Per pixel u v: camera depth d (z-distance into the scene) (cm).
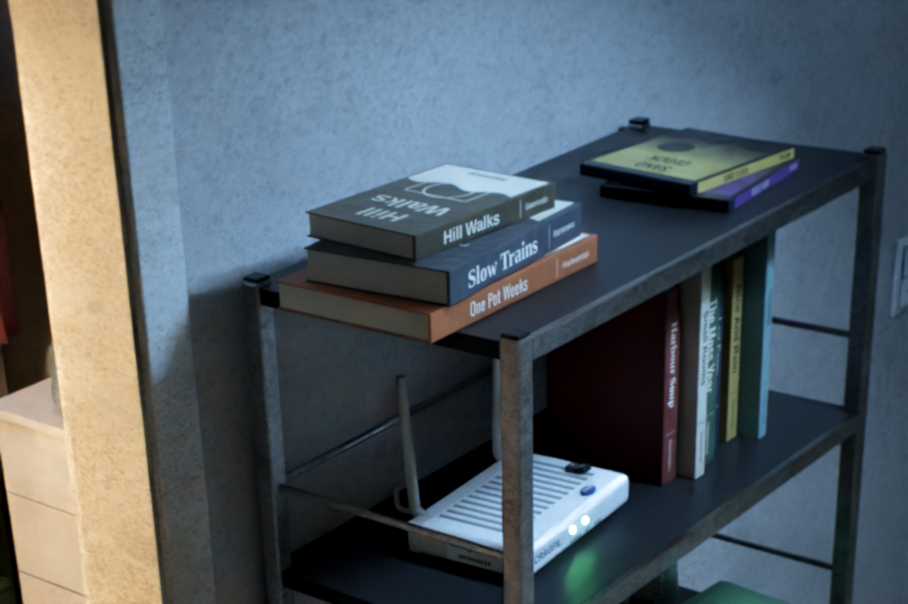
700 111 218.3
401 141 176.8
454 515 174.1
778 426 197.2
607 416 186.7
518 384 146.0
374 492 187.7
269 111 161.7
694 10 211.6
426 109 178.5
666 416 182.4
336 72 167.1
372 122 172.7
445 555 172.3
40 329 409.8
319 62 165.0
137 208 150.8
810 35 234.6
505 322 149.7
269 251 166.3
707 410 186.6
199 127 155.6
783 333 250.1
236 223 162.0
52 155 154.0
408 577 171.1
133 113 147.8
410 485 173.9
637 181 177.8
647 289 157.6
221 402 166.4
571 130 198.5
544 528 170.5
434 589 168.7
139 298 154.1
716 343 184.5
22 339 415.5
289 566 174.5
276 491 170.2
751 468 188.1
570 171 189.1
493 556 155.5
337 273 152.1
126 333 156.3
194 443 163.2
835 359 265.0
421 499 186.2
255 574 176.3
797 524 269.3
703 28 214.1
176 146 154.1
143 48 146.9
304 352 173.6
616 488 178.6
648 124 203.7
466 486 179.9
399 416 183.2
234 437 169.0
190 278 159.3
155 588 167.0
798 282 249.6
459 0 178.1
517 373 145.6
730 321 188.4
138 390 158.1
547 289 156.4
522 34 187.3
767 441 193.9
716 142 186.1
